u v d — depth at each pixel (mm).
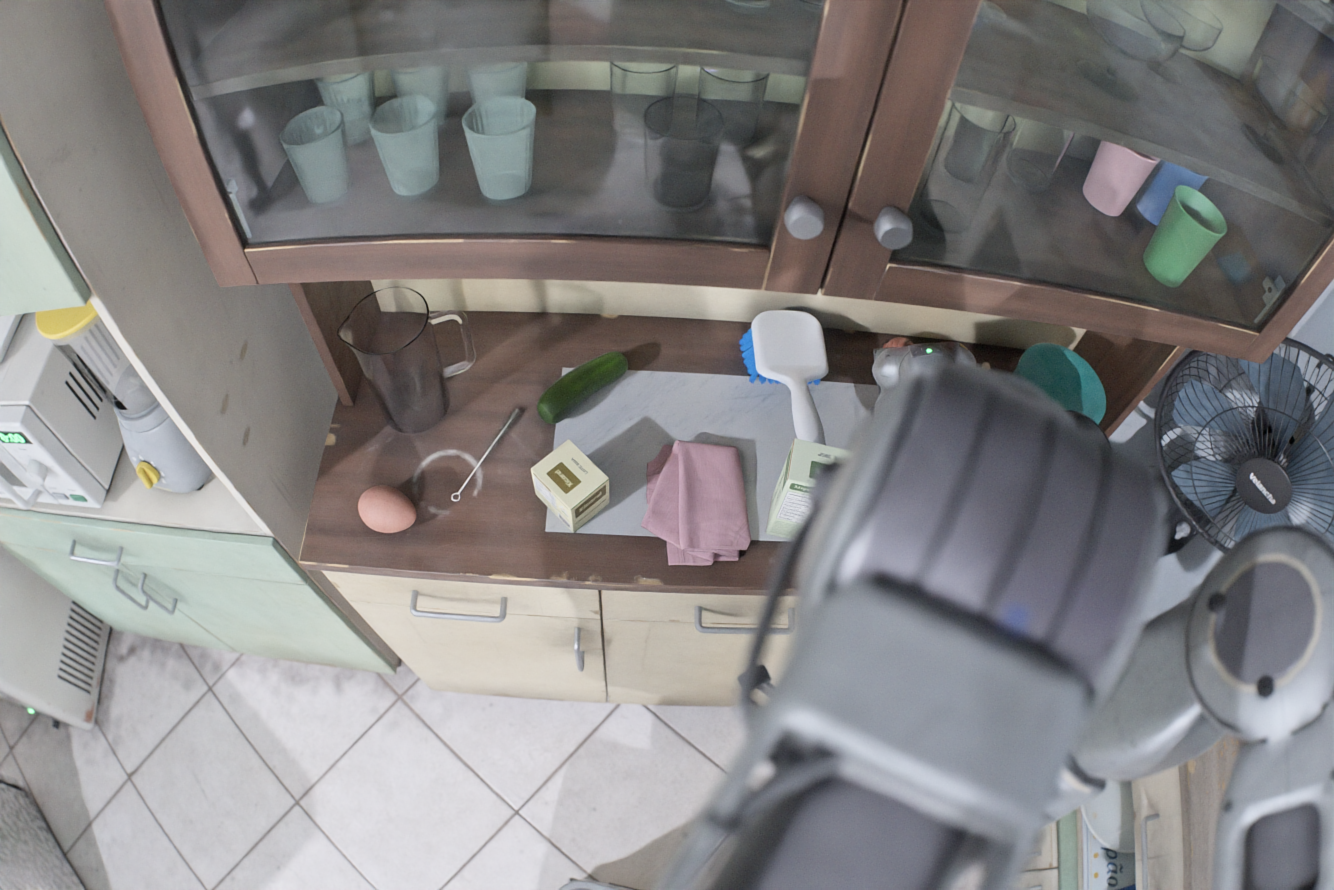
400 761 1602
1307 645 254
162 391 666
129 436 881
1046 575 194
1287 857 228
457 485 998
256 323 880
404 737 1631
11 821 1139
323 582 1167
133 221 564
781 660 1286
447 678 1471
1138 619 190
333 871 1451
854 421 1090
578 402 1039
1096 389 1001
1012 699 185
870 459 217
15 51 315
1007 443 209
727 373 1114
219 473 819
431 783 1586
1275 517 937
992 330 1153
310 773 1558
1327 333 999
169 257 645
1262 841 248
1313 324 1039
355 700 1658
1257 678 273
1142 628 365
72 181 450
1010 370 1166
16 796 1253
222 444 814
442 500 986
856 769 190
